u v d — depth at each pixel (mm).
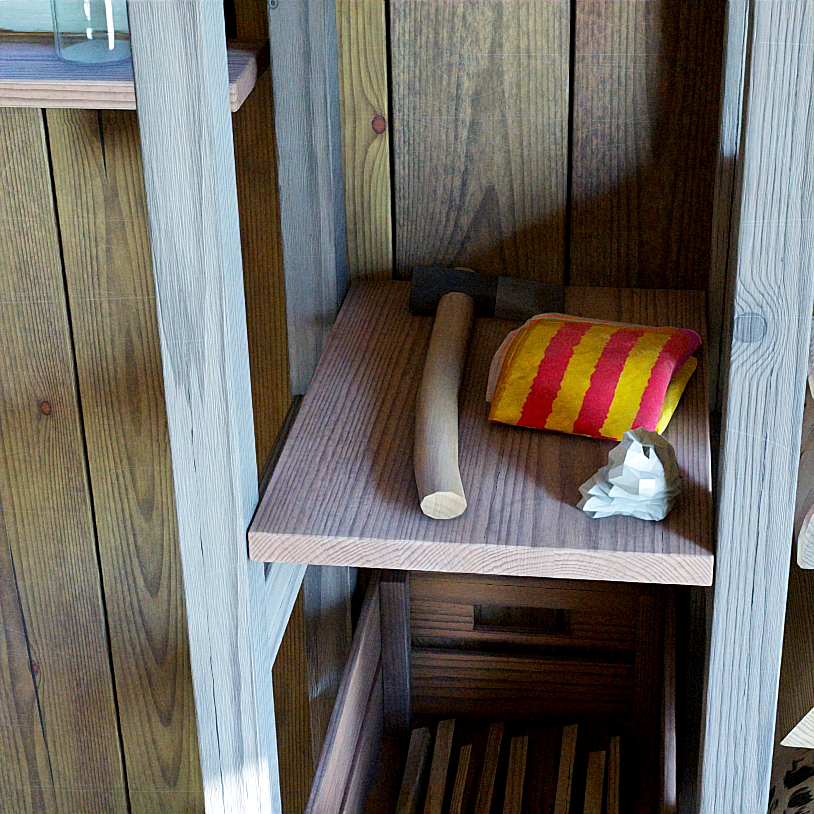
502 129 1446
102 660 1755
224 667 1200
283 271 1454
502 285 1449
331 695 1647
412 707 1687
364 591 1675
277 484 1202
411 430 1266
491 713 1677
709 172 1439
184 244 1057
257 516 1165
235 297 1092
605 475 1147
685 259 1476
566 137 1442
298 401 1490
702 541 1124
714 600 1123
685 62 1400
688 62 1399
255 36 1437
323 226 1429
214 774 1244
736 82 1329
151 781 1819
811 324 1061
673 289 1490
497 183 1468
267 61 1434
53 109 1491
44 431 1640
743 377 1048
